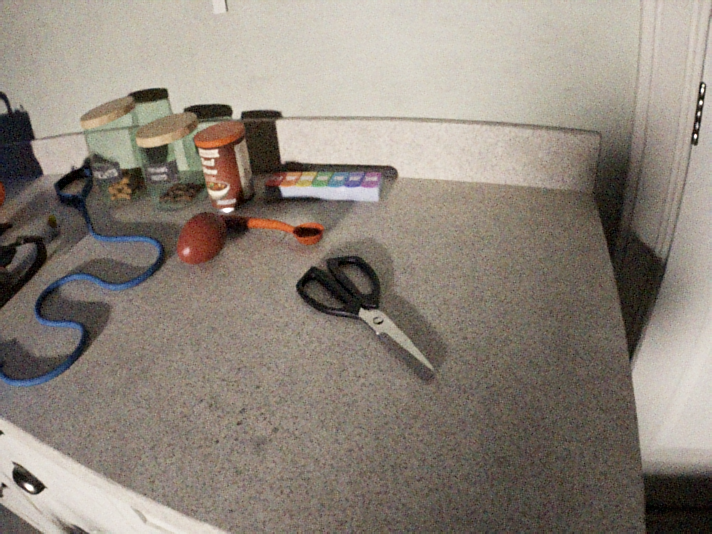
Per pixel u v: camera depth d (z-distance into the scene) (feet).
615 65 1.951
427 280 1.848
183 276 2.021
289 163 2.710
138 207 2.619
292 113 2.606
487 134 2.290
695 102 1.851
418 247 2.027
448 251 1.985
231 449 1.312
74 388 1.524
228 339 1.685
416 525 1.088
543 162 2.274
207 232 1.984
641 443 3.186
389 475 1.212
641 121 1.984
